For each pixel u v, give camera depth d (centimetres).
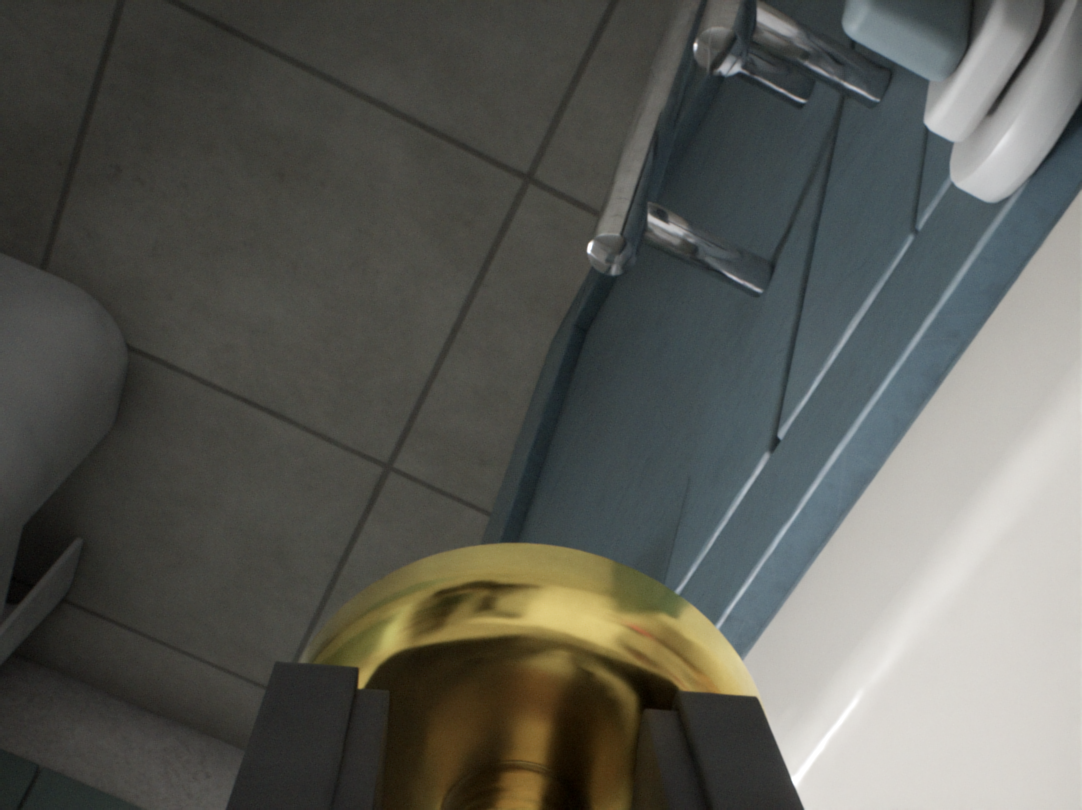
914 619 19.2
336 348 122.3
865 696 19.9
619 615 13.7
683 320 68.2
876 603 19.8
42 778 138.5
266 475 129.9
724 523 42.9
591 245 48.2
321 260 118.2
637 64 107.0
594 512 68.7
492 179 112.9
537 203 113.5
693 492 47.4
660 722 12.7
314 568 134.8
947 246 34.5
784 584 38.2
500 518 91.1
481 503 128.9
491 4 105.9
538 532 82.0
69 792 138.8
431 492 128.8
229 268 119.6
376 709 12.4
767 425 42.5
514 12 106.0
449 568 13.9
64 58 111.8
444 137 111.6
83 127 114.6
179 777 144.1
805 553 37.6
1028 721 19.6
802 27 45.8
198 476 130.8
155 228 118.4
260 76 110.7
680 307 70.4
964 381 20.2
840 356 38.8
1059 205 32.0
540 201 113.4
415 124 111.3
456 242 116.0
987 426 18.9
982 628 18.9
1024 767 20.1
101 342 122.4
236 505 132.0
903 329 35.0
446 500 129.1
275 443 128.0
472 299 118.5
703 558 43.0
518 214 114.2
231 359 124.1
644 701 13.8
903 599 19.3
